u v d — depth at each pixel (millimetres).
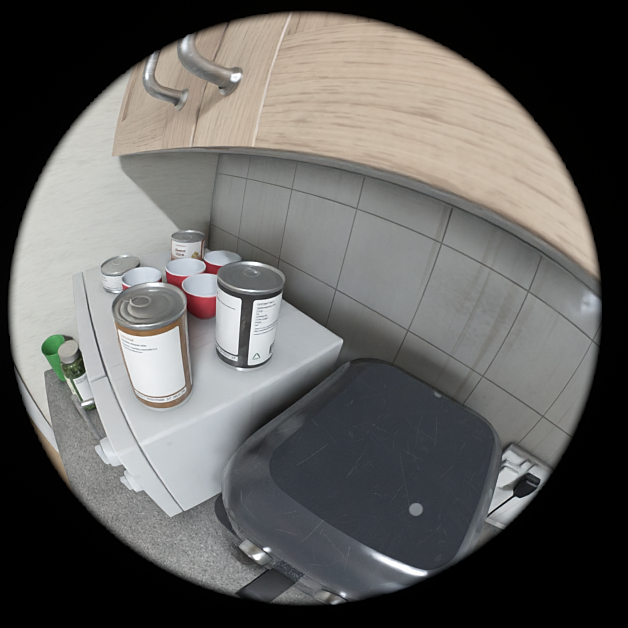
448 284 356
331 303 513
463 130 54
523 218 51
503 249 284
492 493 170
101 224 474
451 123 56
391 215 387
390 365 324
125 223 527
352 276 466
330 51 68
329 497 165
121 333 189
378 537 135
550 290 243
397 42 51
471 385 360
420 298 393
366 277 448
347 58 66
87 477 295
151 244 615
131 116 252
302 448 203
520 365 296
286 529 144
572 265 54
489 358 332
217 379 300
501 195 54
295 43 75
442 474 188
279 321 429
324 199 458
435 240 352
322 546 132
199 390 279
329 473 185
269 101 96
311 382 408
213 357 330
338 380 292
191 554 258
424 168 67
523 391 295
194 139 143
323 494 167
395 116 66
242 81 102
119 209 496
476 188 59
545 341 260
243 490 168
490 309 318
